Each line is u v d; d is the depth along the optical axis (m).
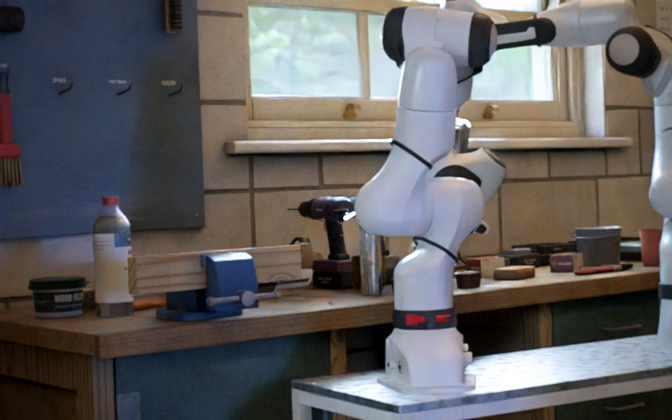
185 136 3.157
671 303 2.771
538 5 4.247
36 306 2.648
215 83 3.234
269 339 2.590
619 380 2.453
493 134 3.979
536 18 2.901
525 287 2.995
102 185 3.014
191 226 3.166
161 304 2.775
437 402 2.235
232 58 3.267
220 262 2.436
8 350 2.627
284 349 2.614
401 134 2.382
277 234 3.350
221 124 3.244
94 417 2.345
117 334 2.324
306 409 2.504
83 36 2.986
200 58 3.206
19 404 2.677
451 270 2.428
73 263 2.983
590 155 4.129
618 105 4.222
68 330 2.395
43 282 2.624
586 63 4.227
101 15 3.016
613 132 4.203
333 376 2.546
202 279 2.459
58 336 2.423
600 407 3.227
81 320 2.570
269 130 3.445
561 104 4.209
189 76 3.166
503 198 3.877
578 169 4.092
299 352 2.637
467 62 2.419
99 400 2.350
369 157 3.548
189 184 3.163
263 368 2.580
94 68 3.003
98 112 3.009
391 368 2.439
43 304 2.634
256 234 3.308
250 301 2.428
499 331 3.251
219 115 3.240
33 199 2.904
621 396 3.278
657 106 2.829
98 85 3.009
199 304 2.501
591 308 3.209
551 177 4.018
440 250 2.407
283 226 3.362
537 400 2.351
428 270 2.395
